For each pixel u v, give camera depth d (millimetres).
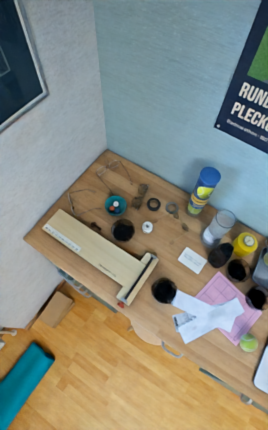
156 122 950
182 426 1406
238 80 633
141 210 1118
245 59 580
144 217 1103
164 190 1171
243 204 1020
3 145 709
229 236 1071
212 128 818
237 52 583
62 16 632
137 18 658
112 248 1006
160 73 764
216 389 1504
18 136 741
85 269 989
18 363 1494
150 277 982
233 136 786
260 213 998
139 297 945
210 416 1432
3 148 715
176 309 927
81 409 1436
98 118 1075
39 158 883
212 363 841
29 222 1039
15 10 512
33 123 766
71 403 1449
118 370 1548
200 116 808
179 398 1478
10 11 504
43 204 1062
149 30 668
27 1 529
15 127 712
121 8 659
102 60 852
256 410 1447
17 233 1002
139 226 1082
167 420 1420
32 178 908
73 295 1763
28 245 1125
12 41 548
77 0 641
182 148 980
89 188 1165
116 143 1219
